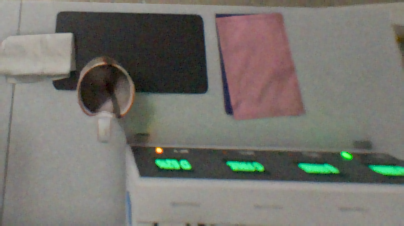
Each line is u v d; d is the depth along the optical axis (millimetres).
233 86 338
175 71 342
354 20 362
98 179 317
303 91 340
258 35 353
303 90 340
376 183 250
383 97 338
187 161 281
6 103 337
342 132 329
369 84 342
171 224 237
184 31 354
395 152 324
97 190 314
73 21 357
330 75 345
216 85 342
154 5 367
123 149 324
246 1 1276
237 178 252
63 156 323
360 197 240
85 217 308
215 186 242
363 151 317
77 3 368
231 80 339
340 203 238
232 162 281
